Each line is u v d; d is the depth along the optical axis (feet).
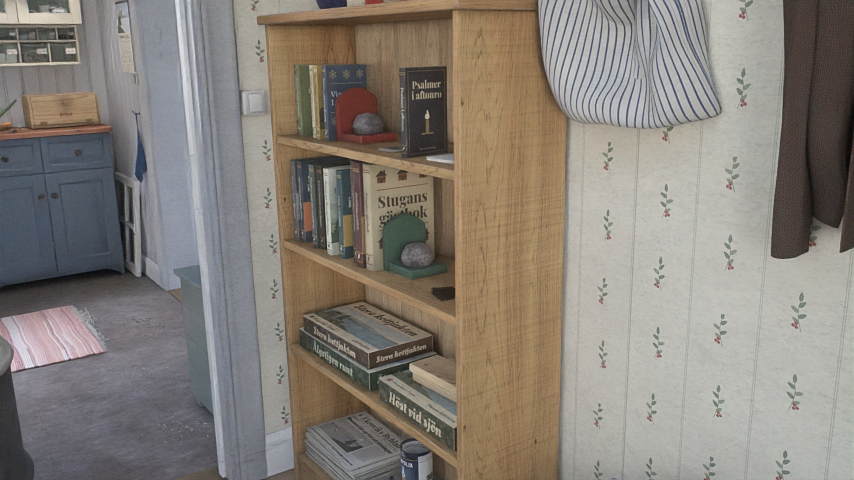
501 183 4.742
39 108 13.637
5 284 13.553
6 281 13.553
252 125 6.903
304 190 6.649
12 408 4.382
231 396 7.229
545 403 5.346
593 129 4.857
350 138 6.032
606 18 4.278
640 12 4.156
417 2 4.550
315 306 7.187
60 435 8.522
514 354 5.085
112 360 10.563
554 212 5.047
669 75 3.971
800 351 3.935
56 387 9.744
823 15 3.186
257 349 7.285
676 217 4.438
